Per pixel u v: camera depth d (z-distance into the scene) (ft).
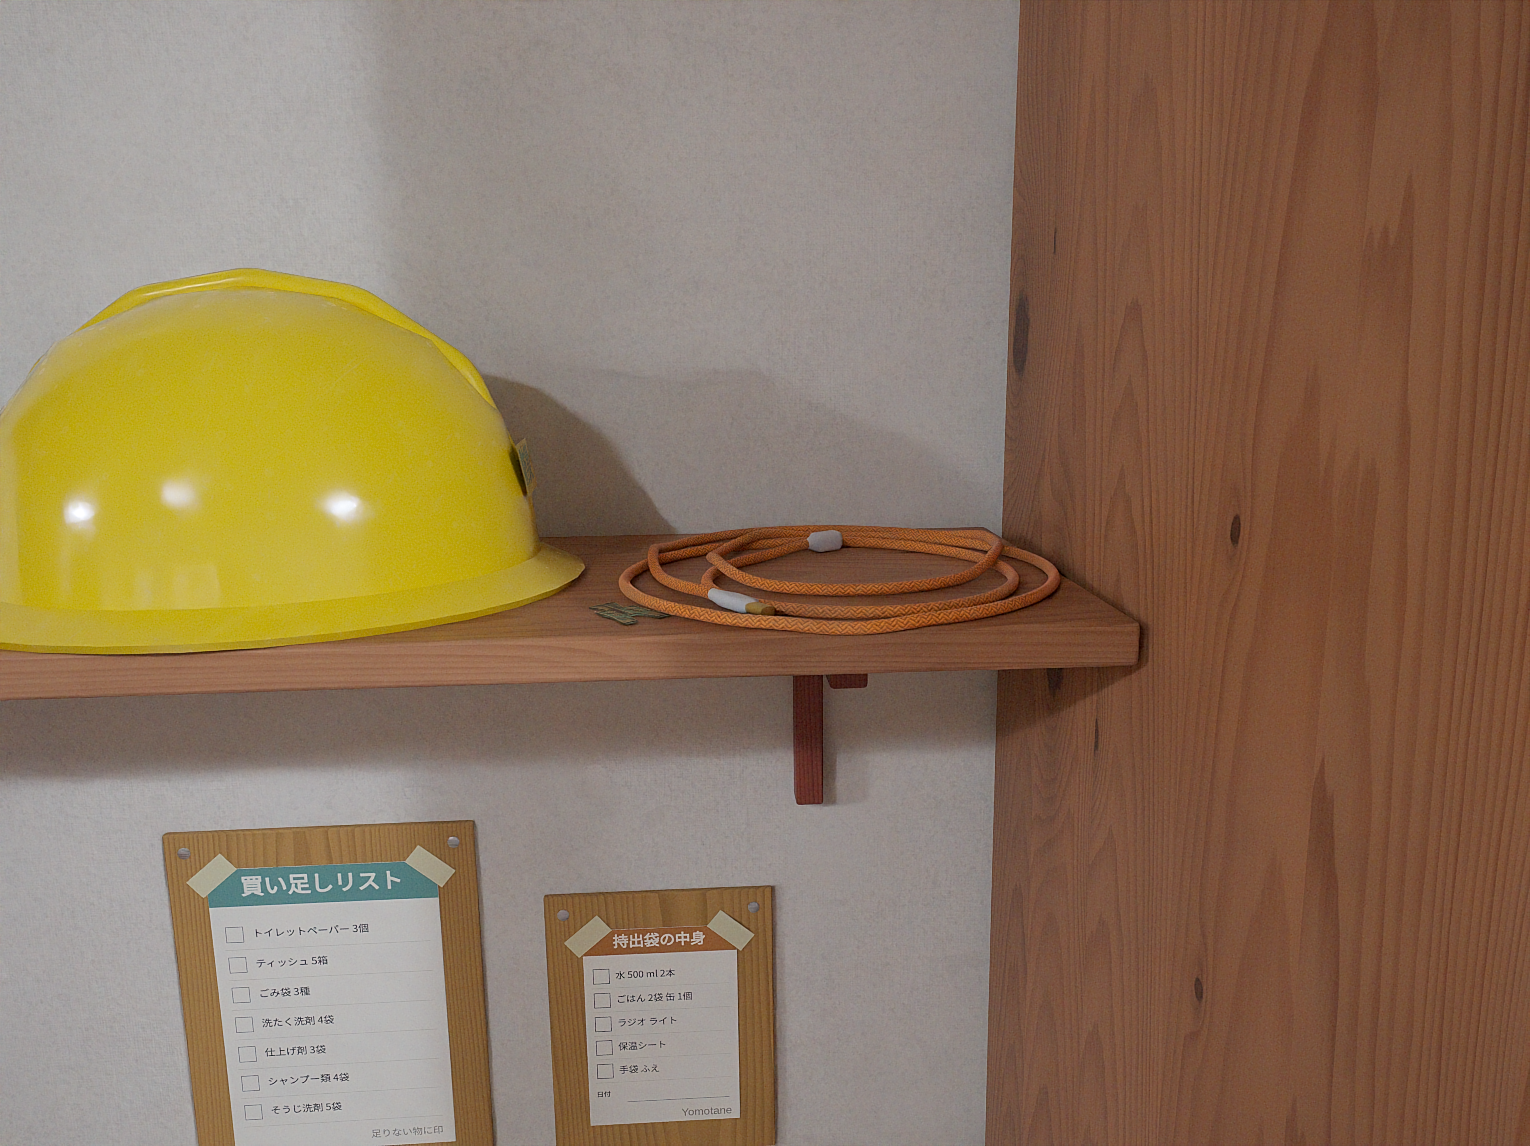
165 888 2.440
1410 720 1.005
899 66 2.190
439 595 1.624
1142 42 1.556
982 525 2.383
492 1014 2.545
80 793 2.387
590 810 2.461
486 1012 2.543
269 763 2.398
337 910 2.448
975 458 2.353
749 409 2.305
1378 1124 1.074
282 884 2.429
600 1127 2.595
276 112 2.143
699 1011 2.547
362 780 2.417
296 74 2.132
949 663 1.551
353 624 1.526
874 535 2.206
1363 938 1.087
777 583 1.762
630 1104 2.584
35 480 1.534
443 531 1.650
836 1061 2.619
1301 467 1.172
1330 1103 1.155
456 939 2.482
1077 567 1.864
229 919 2.438
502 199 2.197
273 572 1.528
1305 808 1.182
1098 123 1.727
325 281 1.785
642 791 2.459
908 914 2.555
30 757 2.366
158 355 1.556
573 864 2.484
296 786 2.412
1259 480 1.259
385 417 1.615
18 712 2.345
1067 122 1.866
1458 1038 0.957
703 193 2.216
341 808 2.427
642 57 2.160
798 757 2.388
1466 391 0.924
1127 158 1.616
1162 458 1.516
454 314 2.235
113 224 2.167
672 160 2.200
